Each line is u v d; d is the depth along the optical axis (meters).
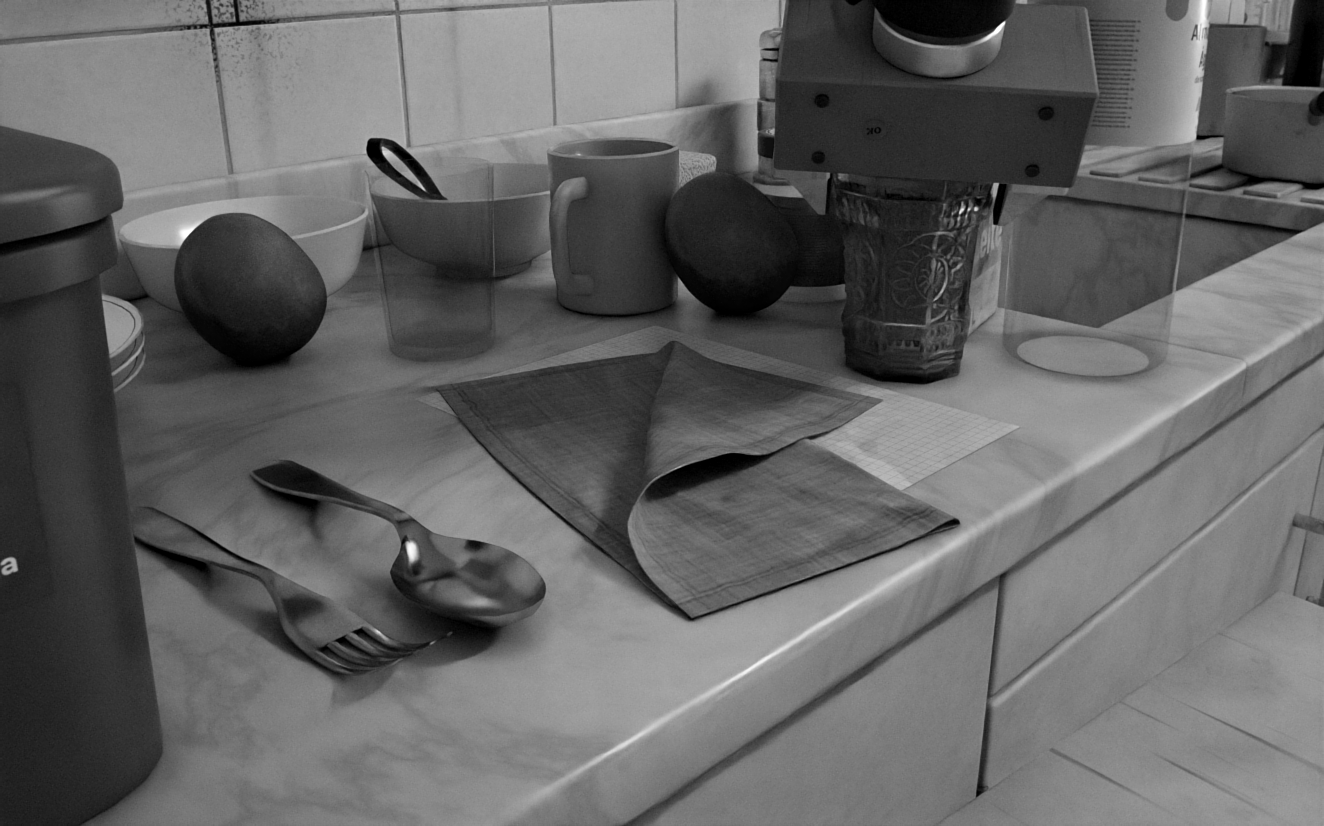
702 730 0.352
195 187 0.795
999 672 0.533
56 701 0.283
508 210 0.764
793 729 0.421
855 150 0.512
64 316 0.264
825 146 0.513
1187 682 0.445
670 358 0.600
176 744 0.331
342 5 0.857
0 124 0.717
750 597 0.400
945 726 0.508
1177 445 0.575
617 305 0.713
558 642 0.379
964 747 0.527
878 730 0.466
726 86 1.159
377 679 0.361
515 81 0.983
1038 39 0.493
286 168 0.841
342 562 0.432
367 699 0.351
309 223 0.786
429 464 0.515
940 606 0.439
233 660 0.372
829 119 0.501
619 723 0.338
